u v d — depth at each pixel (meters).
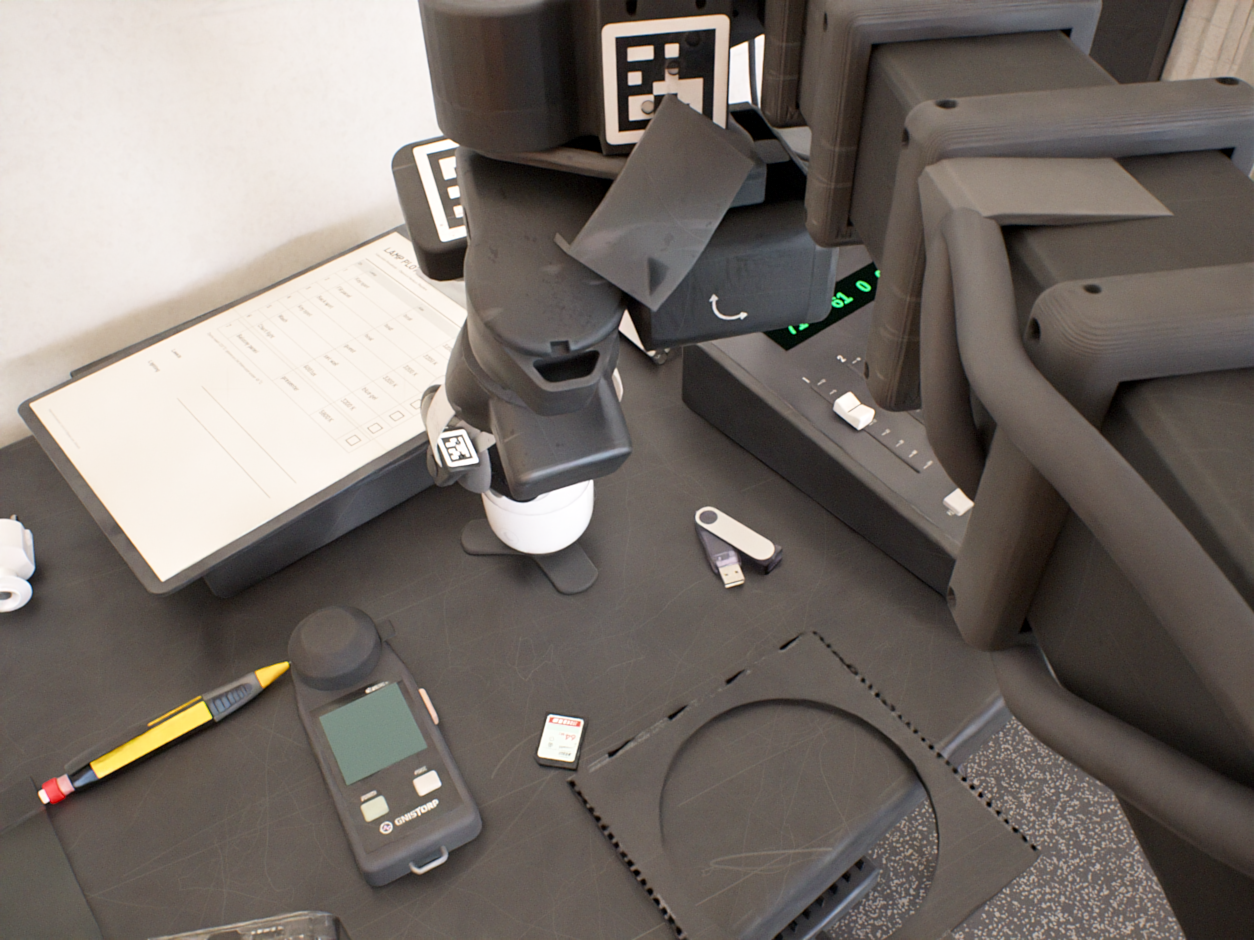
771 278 0.270
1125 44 1.941
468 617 0.625
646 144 0.251
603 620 0.620
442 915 0.498
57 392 0.703
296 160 0.805
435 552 0.662
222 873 0.516
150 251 0.769
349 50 0.783
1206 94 0.152
